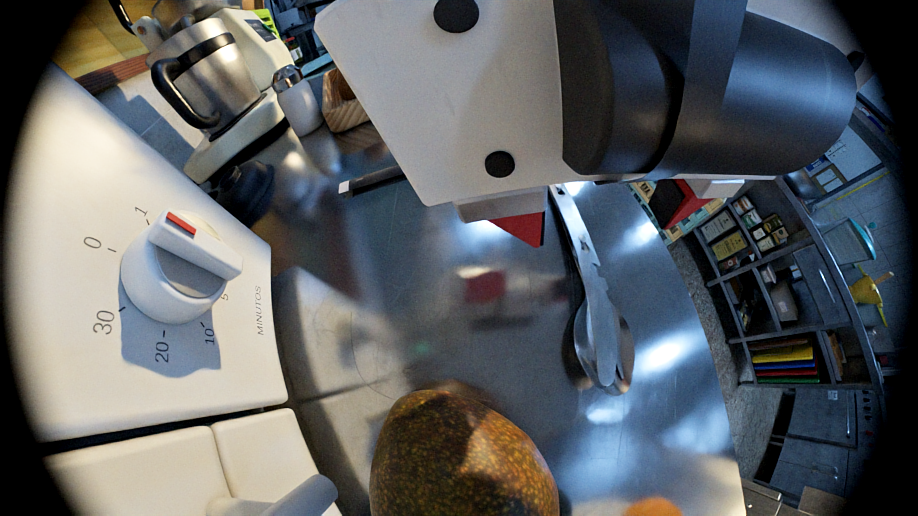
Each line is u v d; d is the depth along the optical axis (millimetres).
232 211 135
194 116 84
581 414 94
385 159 166
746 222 529
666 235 832
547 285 125
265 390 65
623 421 88
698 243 1105
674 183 57
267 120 185
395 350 111
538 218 72
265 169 163
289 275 126
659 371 99
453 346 112
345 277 126
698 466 57
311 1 627
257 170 149
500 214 64
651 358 103
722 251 773
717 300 899
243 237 84
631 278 127
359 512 65
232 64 99
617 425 88
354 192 152
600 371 90
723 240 750
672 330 109
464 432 55
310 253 132
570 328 115
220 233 64
